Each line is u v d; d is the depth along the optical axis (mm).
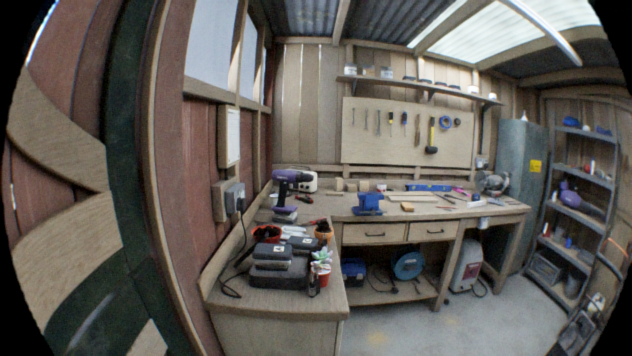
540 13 595
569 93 1275
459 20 1005
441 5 1038
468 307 1558
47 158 128
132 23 255
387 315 1622
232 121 895
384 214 1352
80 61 168
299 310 588
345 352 1271
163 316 399
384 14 1311
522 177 1584
